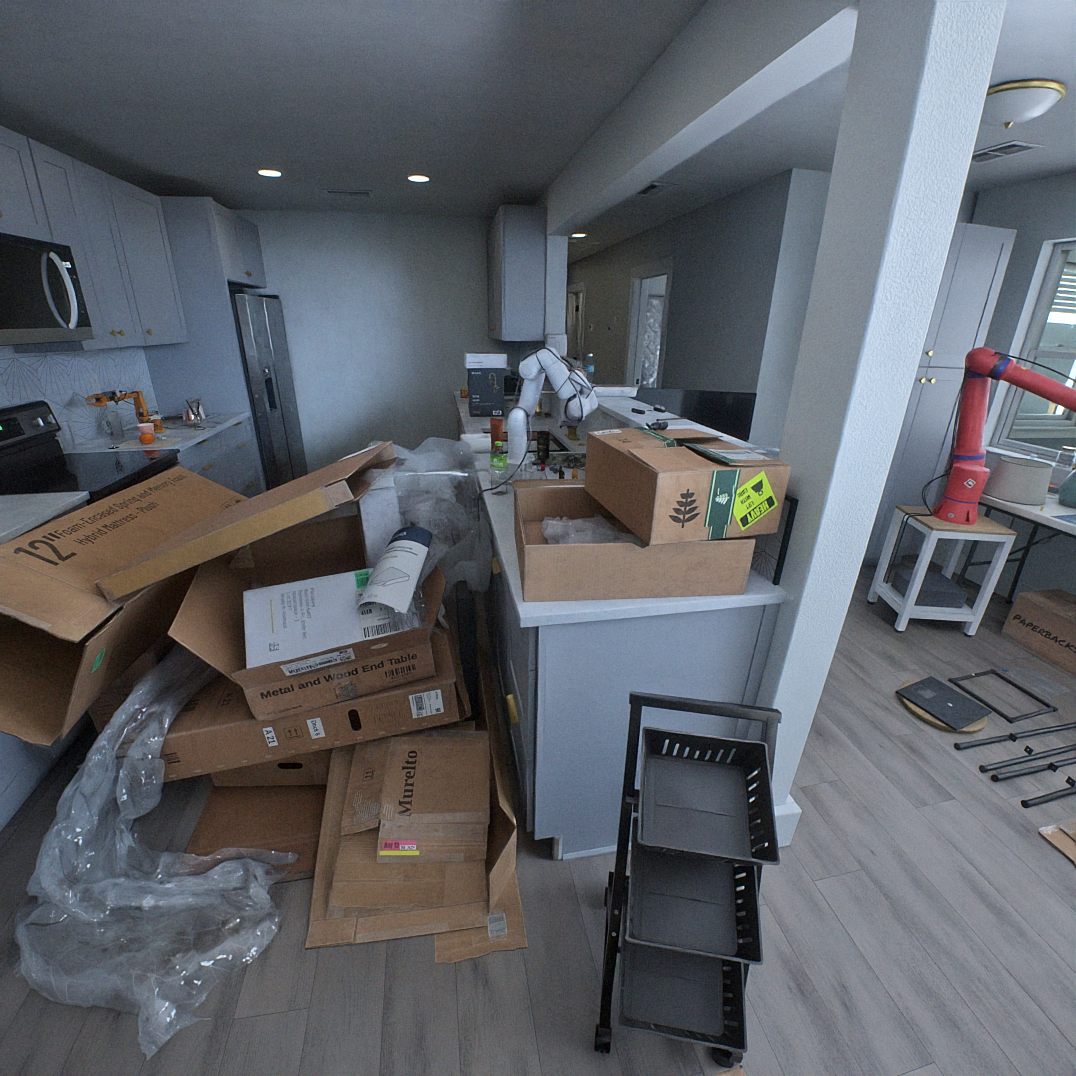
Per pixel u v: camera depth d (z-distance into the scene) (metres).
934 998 1.179
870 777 1.822
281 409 4.190
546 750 1.341
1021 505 2.493
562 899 1.423
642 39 1.602
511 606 1.521
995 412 3.141
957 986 1.200
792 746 1.428
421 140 2.563
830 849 1.562
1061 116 1.930
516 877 1.479
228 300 3.420
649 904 1.083
